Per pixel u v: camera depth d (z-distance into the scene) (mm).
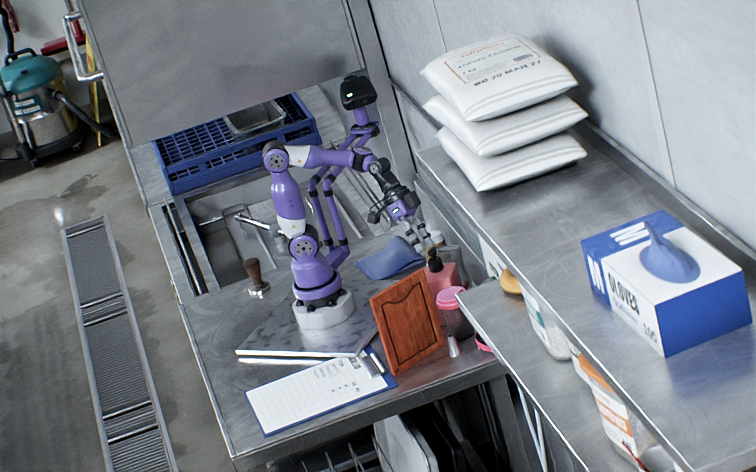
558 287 2114
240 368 3801
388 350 3552
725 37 1841
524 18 2668
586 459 2232
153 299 6432
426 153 2645
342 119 4909
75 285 6762
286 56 4023
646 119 2231
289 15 3986
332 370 3668
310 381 3649
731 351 1864
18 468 5476
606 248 2015
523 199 2387
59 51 8421
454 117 2469
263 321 3953
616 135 2396
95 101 8232
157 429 5478
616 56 2261
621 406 2124
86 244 7145
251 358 3832
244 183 4916
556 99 2408
